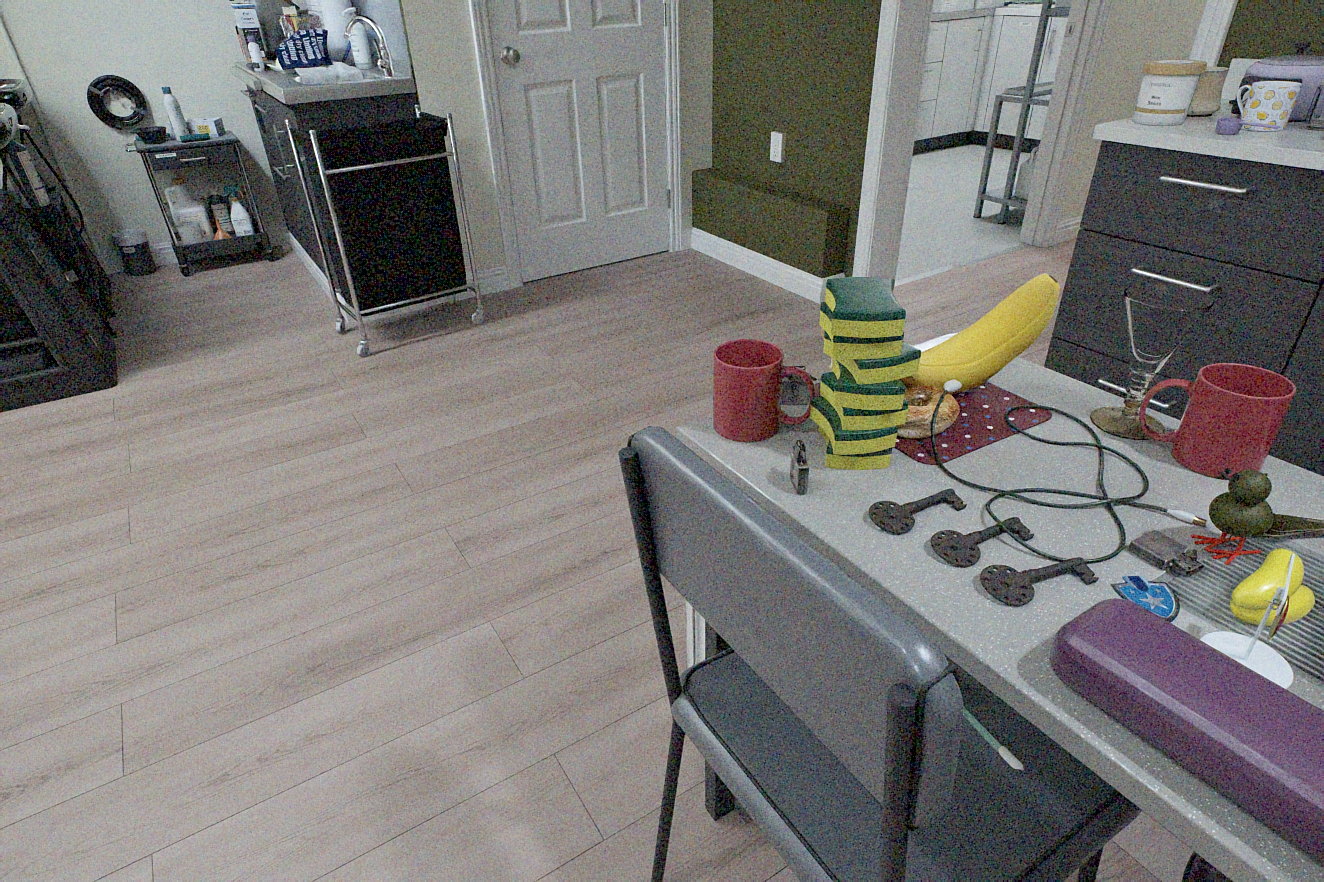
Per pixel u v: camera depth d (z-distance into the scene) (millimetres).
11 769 1468
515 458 2335
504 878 1256
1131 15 3466
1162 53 3699
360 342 2978
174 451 2432
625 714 1521
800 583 585
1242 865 488
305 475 2291
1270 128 1624
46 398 2739
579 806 1358
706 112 3763
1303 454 1640
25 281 2604
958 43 5447
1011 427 925
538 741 1474
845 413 820
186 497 2213
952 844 810
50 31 3470
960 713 513
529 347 3026
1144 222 1766
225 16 3758
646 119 3616
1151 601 674
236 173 4047
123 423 2597
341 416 2593
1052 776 866
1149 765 542
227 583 1892
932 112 5595
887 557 735
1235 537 741
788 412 978
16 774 1459
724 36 3544
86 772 1455
